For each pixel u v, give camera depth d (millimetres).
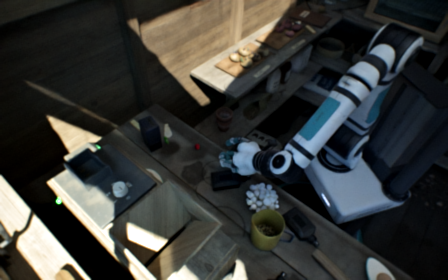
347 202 974
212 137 1603
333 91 738
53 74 908
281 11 1828
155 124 1005
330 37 2256
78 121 1071
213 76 1339
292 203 966
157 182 678
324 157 1095
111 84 1100
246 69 1355
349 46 2296
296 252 860
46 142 1014
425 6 1716
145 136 1019
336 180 1030
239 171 864
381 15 1751
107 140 1101
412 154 967
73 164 663
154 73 1246
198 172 1028
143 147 1088
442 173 2153
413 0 1868
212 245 589
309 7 1819
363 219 1302
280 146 2165
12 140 918
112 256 668
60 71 921
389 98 936
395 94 907
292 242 880
